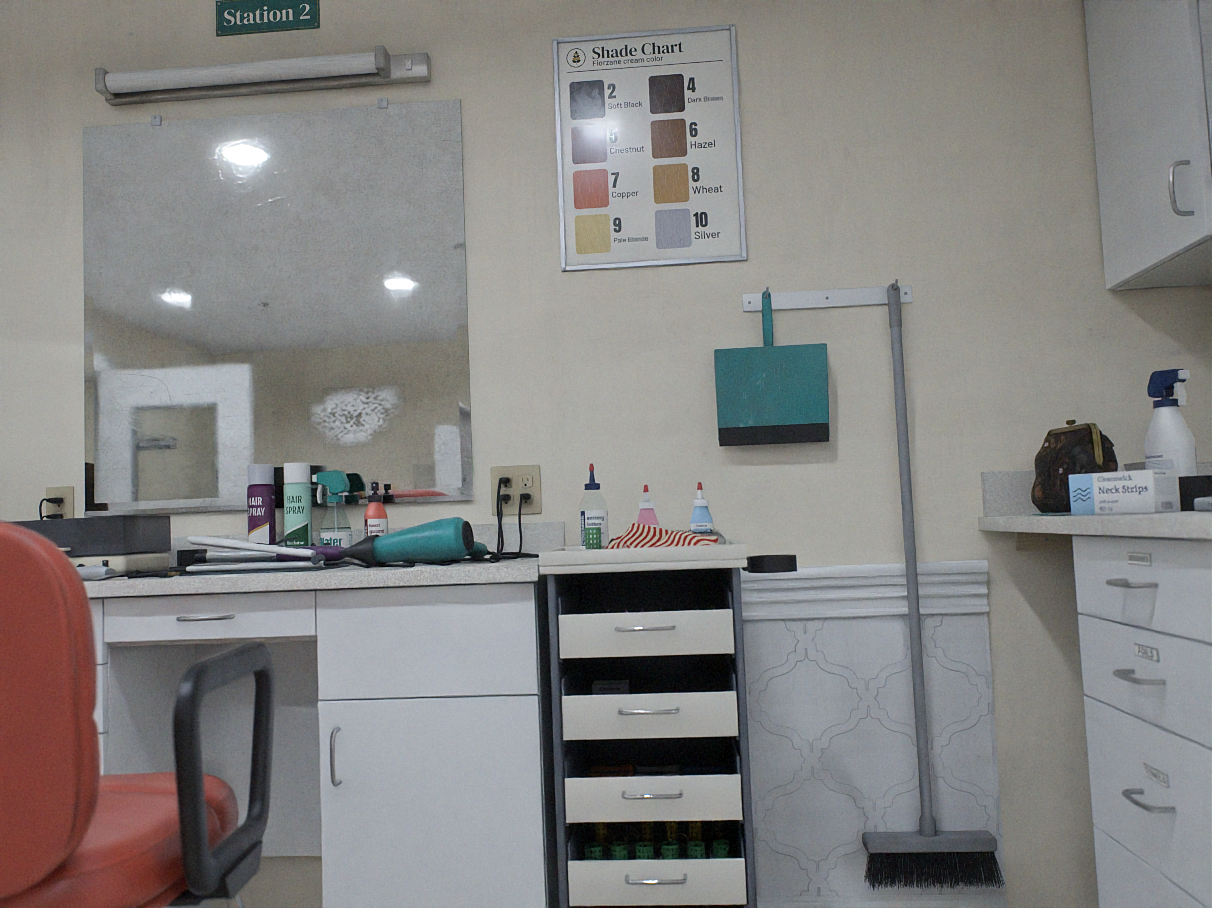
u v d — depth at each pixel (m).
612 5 2.303
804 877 2.140
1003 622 2.142
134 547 2.125
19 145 2.403
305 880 2.231
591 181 2.276
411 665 1.817
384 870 1.797
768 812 2.155
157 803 1.328
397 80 2.312
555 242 2.278
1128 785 1.531
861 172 2.230
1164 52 1.860
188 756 1.177
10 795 1.047
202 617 1.816
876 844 2.054
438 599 1.821
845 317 2.212
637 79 2.282
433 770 1.802
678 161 2.262
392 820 1.802
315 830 2.166
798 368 2.143
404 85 2.332
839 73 2.249
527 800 1.784
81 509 2.330
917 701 2.086
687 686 2.064
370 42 2.346
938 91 2.228
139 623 1.865
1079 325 2.169
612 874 1.686
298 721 2.185
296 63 2.272
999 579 2.149
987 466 2.166
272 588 1.822
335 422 2.282
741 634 1.690
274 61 2.280
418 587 1.826
